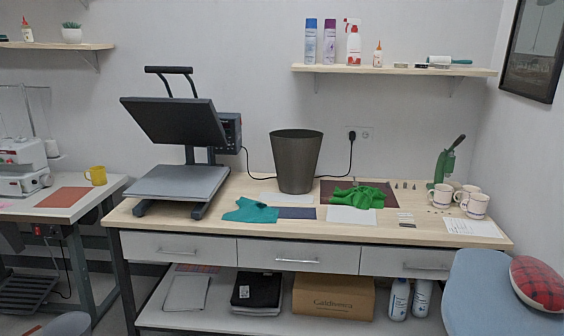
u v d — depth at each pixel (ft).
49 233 5.723
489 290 3.535
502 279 3.696
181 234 5.326
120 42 6.517
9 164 6.104
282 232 5.055
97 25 6.450
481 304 3.351
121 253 5.508
